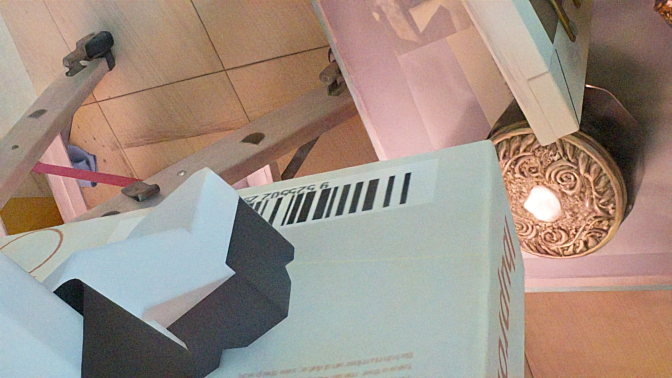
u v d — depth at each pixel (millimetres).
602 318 1449
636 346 1438
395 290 101
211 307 93
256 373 99
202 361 97
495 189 115
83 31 1810
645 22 376
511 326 111
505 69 263
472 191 112
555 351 1555
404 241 108
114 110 1900
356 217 117
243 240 95
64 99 1616
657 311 1373
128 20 1714
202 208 93
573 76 282
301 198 128
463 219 107
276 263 98
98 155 2030
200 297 89
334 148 1593
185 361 58
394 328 95
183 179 1244
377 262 106
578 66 295
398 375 89
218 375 101
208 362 97
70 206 1668
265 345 102
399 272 103
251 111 1662
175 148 1854
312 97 1372
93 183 2093
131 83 1816
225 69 1641
